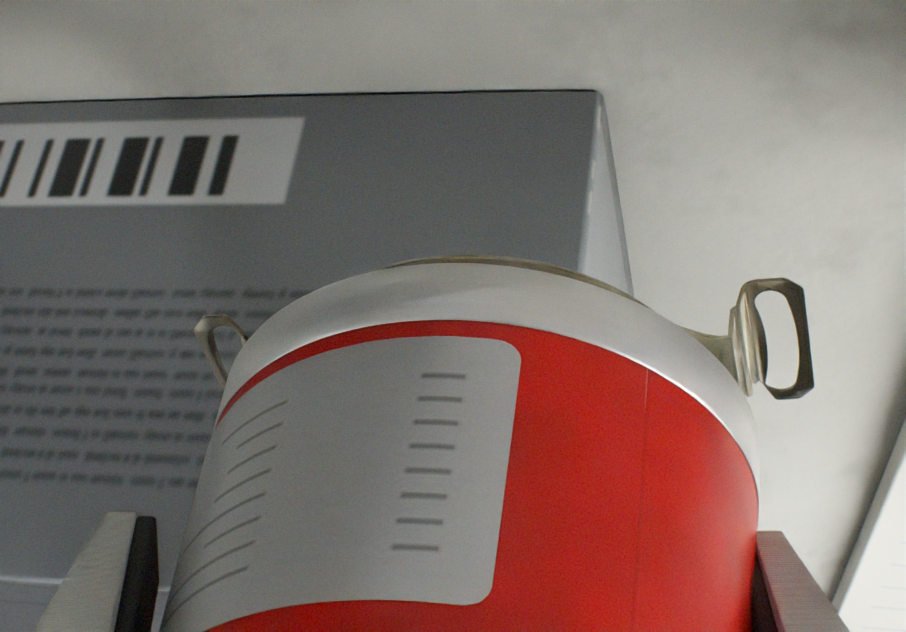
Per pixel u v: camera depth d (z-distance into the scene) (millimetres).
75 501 242
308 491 152
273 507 153
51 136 286
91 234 271
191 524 166
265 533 152
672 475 158
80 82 287
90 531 238
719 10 253
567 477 151
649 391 162
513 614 141
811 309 311
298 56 274
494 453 151
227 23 270
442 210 261
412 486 149
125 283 264
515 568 144
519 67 270
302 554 147
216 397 248
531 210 258
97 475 244
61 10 273
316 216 265
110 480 243
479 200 261
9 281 268
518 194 261
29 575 236
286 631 142
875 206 285
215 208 270
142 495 240
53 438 249
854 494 363
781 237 295
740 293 182
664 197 291
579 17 259
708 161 281
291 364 167
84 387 253
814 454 351
